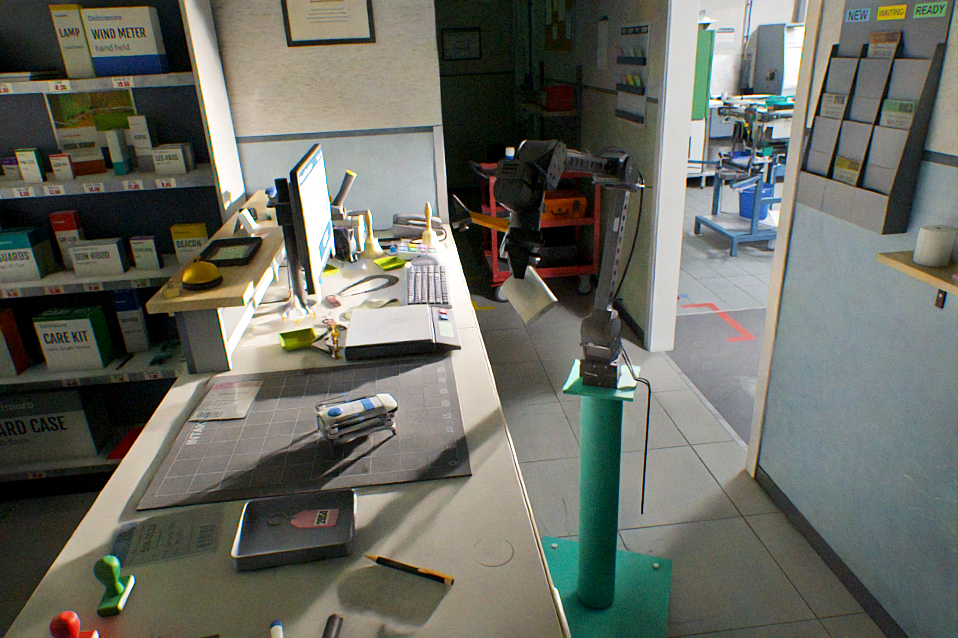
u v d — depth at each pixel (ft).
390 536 3.163
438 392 4.434
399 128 8.234
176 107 7.792
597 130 13.767
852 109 5.771
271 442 3.954
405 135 8.274
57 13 6.882
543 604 2.739
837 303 6.337
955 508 5.106
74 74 7.115
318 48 7.786
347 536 3.158
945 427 5.137
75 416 8.314
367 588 2.864
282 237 6.188
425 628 2.653
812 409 6.898
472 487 3.486
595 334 5.270
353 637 2.628
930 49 4.957
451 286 6.421
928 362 5.254
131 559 3.090
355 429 3.834
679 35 9.699
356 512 3.276
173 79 6.788
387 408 3.953
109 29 6.730
